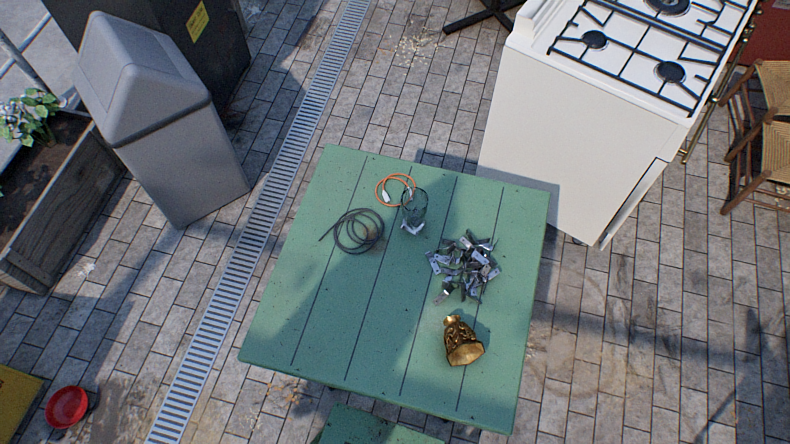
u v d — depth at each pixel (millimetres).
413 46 2884
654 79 1585
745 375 2064
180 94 1812
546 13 1666
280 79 2769
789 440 1954
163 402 2005
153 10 1962
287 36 2916
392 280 1451
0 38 2137
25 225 2026
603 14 1715
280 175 2485
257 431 1962
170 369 2067
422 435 1531
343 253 1488
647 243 2330
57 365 2072
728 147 2575
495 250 1494
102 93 1759
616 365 2080
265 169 2505
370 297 1427
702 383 2049
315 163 2522
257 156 2540
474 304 1419
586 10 1676
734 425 1977
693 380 2054
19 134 2421
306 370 1336
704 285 2238
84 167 2256
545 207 1560
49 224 2141
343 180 1602
